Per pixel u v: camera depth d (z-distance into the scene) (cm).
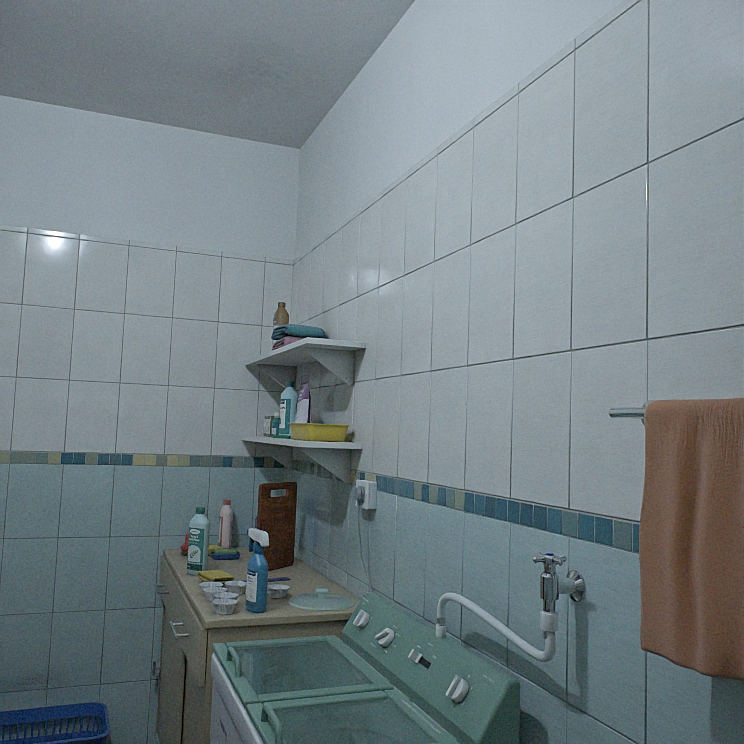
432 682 155.9
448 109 197.7
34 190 303.9
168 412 316.6
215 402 324.3
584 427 133.2
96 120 314.8
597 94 136.0
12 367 295.6
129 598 305.8
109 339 309.8
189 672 244.9
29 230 301.3
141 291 315.9
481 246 173.7
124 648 303.9
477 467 168.6
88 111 313.9
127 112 313.8
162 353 317.4
